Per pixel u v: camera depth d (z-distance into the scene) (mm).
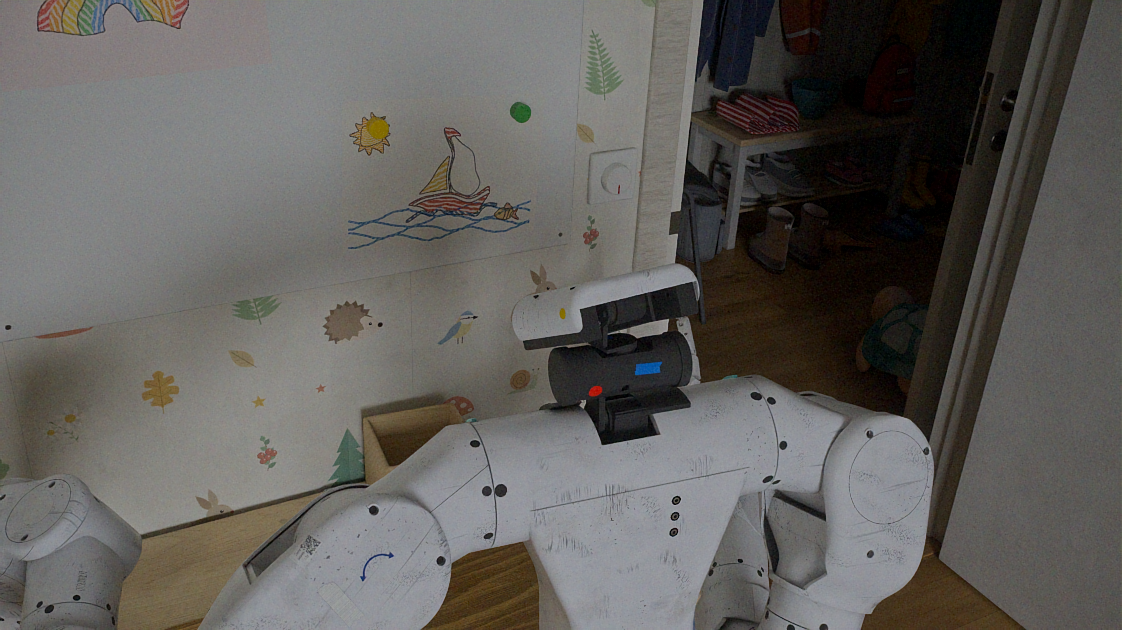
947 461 2550
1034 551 2317
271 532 1545
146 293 1371
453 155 1494
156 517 1535
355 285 1524
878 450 914
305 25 1319
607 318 835
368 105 1402
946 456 2550
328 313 1523
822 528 946
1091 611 2218
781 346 3491
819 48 4391
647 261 1750
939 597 2468
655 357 862
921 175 4631
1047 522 2272
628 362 854
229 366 1485
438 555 780
